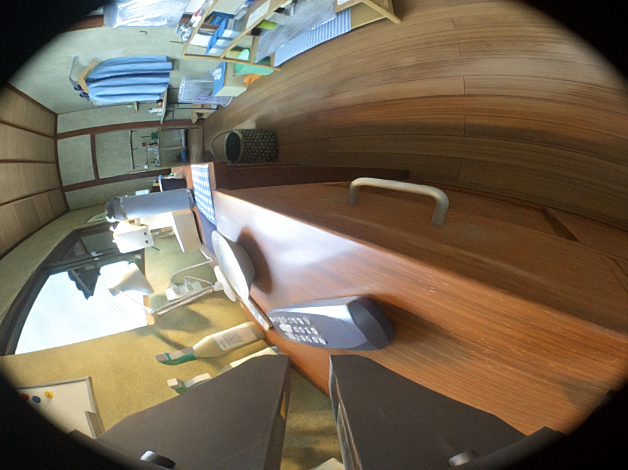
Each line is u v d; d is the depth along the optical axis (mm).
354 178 576
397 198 263
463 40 317
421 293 83
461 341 71
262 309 291
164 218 770
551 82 224
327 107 934
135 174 2386
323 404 257
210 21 489
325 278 135
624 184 192
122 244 512
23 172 759
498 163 508
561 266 78
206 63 1197
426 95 569
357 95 778
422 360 90
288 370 65
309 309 125
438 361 82
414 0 253
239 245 247
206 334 427
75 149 1565
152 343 357
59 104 865
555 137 325
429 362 87
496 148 492
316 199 235
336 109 900
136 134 3345
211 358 353
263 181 408
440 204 145
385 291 99
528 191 464
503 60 286
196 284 603
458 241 118
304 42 706
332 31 560
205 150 2892
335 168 515
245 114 1600
